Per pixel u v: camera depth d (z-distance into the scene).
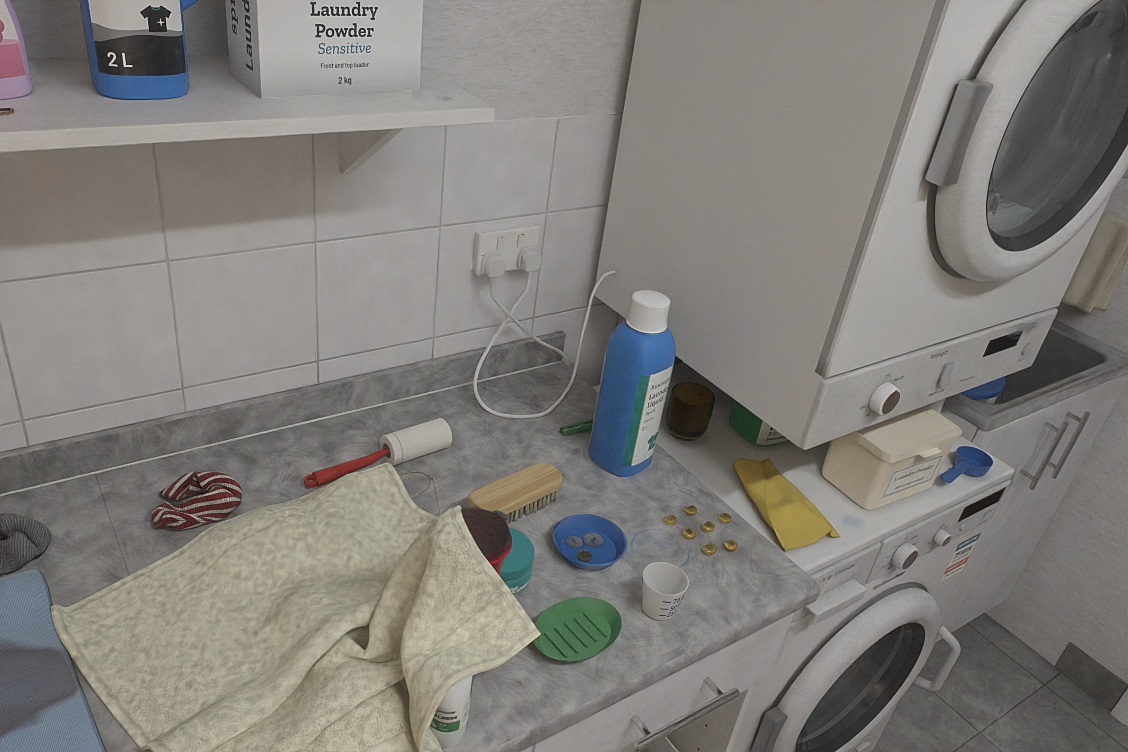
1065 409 1.879
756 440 1.554
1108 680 2.225
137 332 1.165
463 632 0.933
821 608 1.349
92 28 0.825
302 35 0.914
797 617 1.366
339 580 1.090
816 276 1.143
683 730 1.522
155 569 1.074
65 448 1.175
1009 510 2.011
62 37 0.955
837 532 1.382
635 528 1.255
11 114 0.785
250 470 1.262
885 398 1.238
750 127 1.186
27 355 1.100
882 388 1.245
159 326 1.177
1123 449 2.090
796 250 1.162
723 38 1.194
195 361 1.233
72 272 1.080
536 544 1.202
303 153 1.169
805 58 1.089
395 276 1.349
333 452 1.320
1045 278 1.394
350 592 1.045
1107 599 2.195
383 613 0.982
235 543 1.092
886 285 1.132
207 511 1.171
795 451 1.562
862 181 1.056
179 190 1.103
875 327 1.170
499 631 0.938
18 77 0.817
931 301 1.221
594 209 1.509
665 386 1.300
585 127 1.410
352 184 1.232
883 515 1.433
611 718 1.093
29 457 1.154
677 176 1.325
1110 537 2.158
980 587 2.188
